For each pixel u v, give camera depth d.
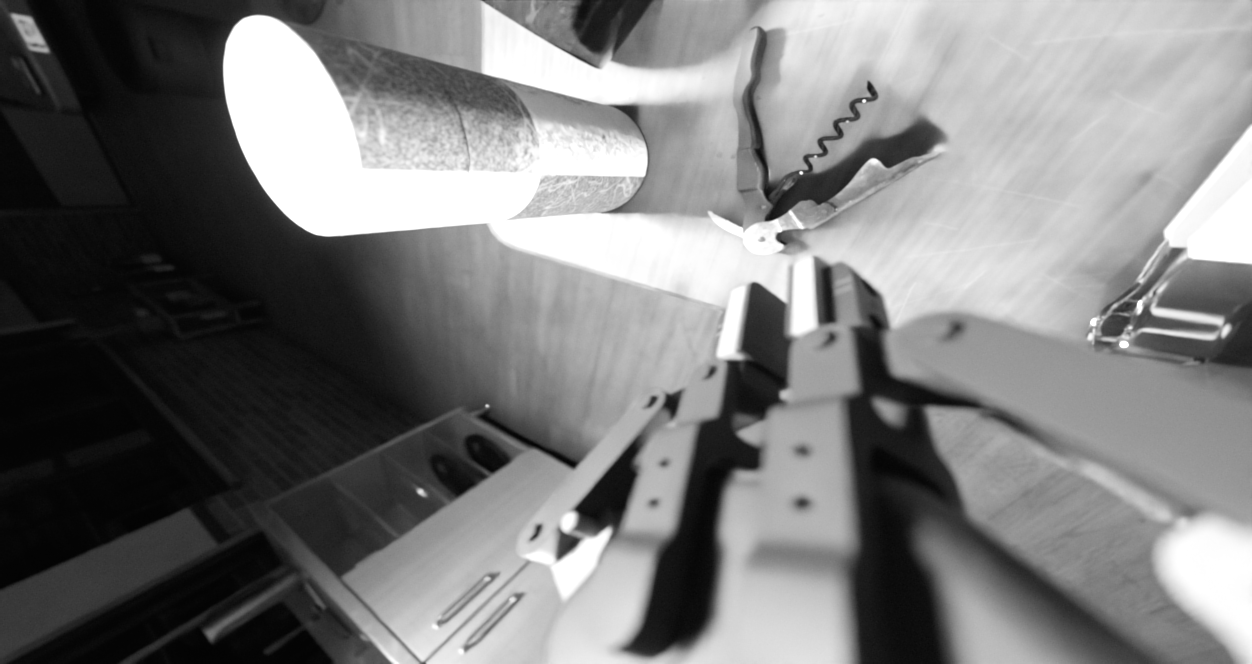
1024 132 0.150
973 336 0.057
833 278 0.099
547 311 1.380
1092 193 0.147
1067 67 0.138
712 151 0.210
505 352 1.613
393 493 1.630
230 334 2.983
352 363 2.543
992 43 0.145
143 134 2.784
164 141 2.628
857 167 0.181
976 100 0.153
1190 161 0.133
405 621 0.997
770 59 0.181
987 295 0.176
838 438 0.055
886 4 0.154
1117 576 0.817
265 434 2.134
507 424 1.846
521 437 1.830
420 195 0.135
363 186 0.119
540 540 0.093
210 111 2.089
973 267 0.174
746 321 0.106
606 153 0.197
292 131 0.124
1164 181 0.138
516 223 0.306
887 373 0.068
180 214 3.118
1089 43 0.134
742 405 0.095
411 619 1.003
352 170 0.116
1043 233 0.158
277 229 2.275
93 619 1.346
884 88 0.165
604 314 1.247
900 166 0.162
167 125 2.482
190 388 2.393
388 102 0.115
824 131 0.181
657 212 0.241
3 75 1.040
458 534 1.227
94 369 2.524
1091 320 0.162
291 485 1.868
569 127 0.175
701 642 0.053
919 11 0.151
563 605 0.075
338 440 2.159
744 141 0.190
